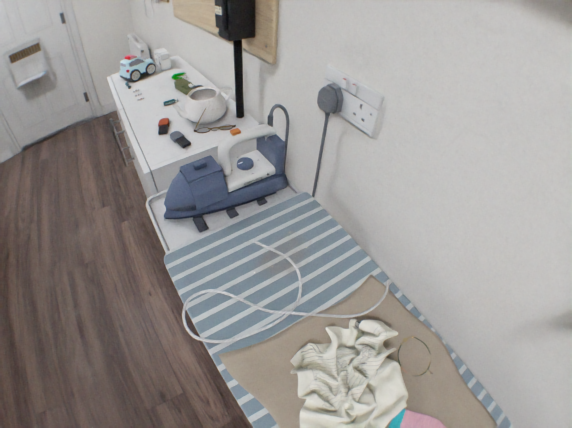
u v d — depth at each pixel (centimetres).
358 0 38.8
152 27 153.6
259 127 56.2
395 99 43.4
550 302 31.0
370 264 53.9
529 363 36.3
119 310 132.2
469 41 28.2
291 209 61.7
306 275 52.0
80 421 95.6
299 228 58.7
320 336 44.9
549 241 29.2
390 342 44.3
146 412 103.4
